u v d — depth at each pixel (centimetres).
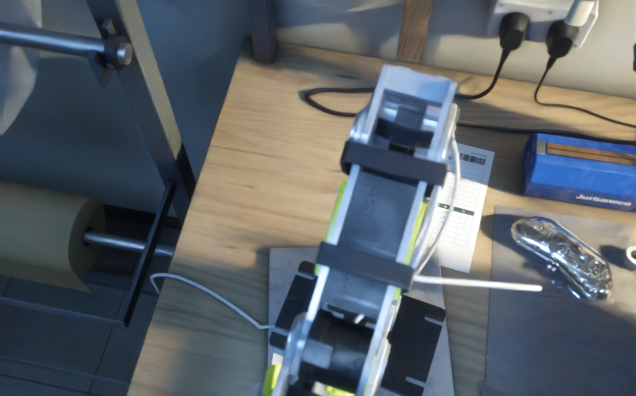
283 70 110.1
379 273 53.9
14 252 130.4
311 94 107.5
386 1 100.3
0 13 122.9
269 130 104.9
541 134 95.3
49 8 118.6
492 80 109.0
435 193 53.6
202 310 91.7
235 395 86.6
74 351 180.7
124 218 197.4
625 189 93.4
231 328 90.6
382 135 61.0
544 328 90.4
